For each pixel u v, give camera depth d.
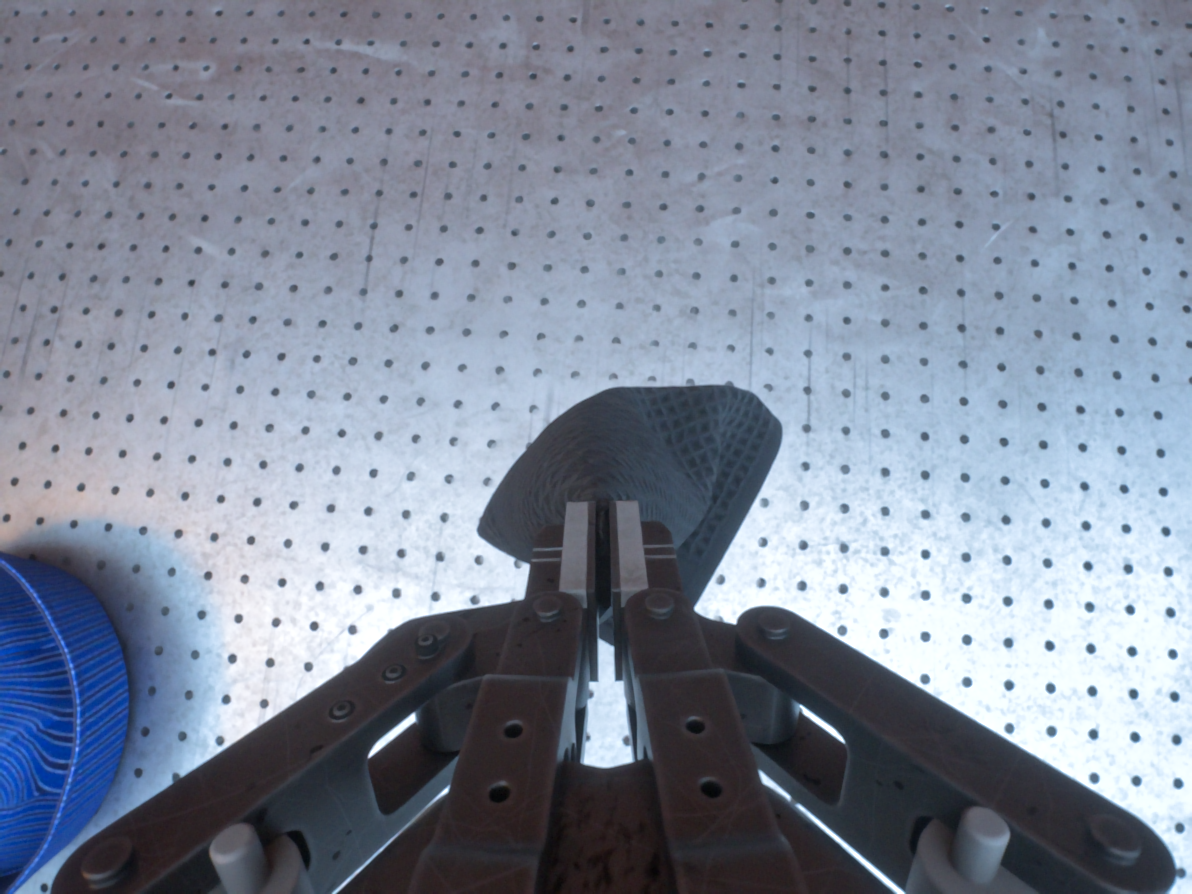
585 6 0.475
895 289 0.427
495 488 0.414
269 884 0.075
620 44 0.468
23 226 0.463
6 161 0.473
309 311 0.441
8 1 0.500
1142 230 0.427
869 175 0.442
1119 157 0.437
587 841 0.073
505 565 0.406
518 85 0.465
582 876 0.069
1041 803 0.074
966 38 0.458
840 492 0.405
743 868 0.061
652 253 0.438
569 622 0.107
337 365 0.433
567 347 0.429
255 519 0.417
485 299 0.437
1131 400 0.408
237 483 0.422
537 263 0.440
